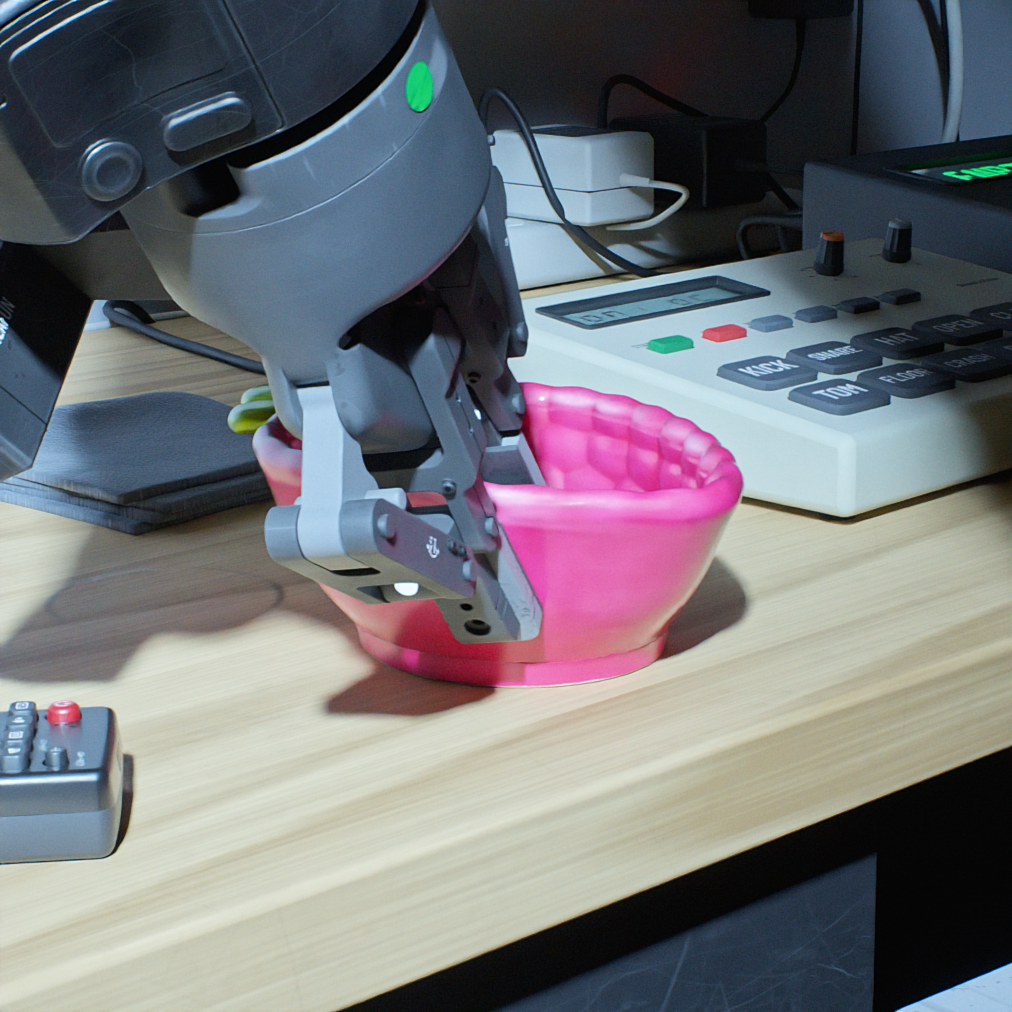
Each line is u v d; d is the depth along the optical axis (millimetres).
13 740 526
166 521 783
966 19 1546
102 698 624
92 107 449
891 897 1099
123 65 446
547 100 1320
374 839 531
